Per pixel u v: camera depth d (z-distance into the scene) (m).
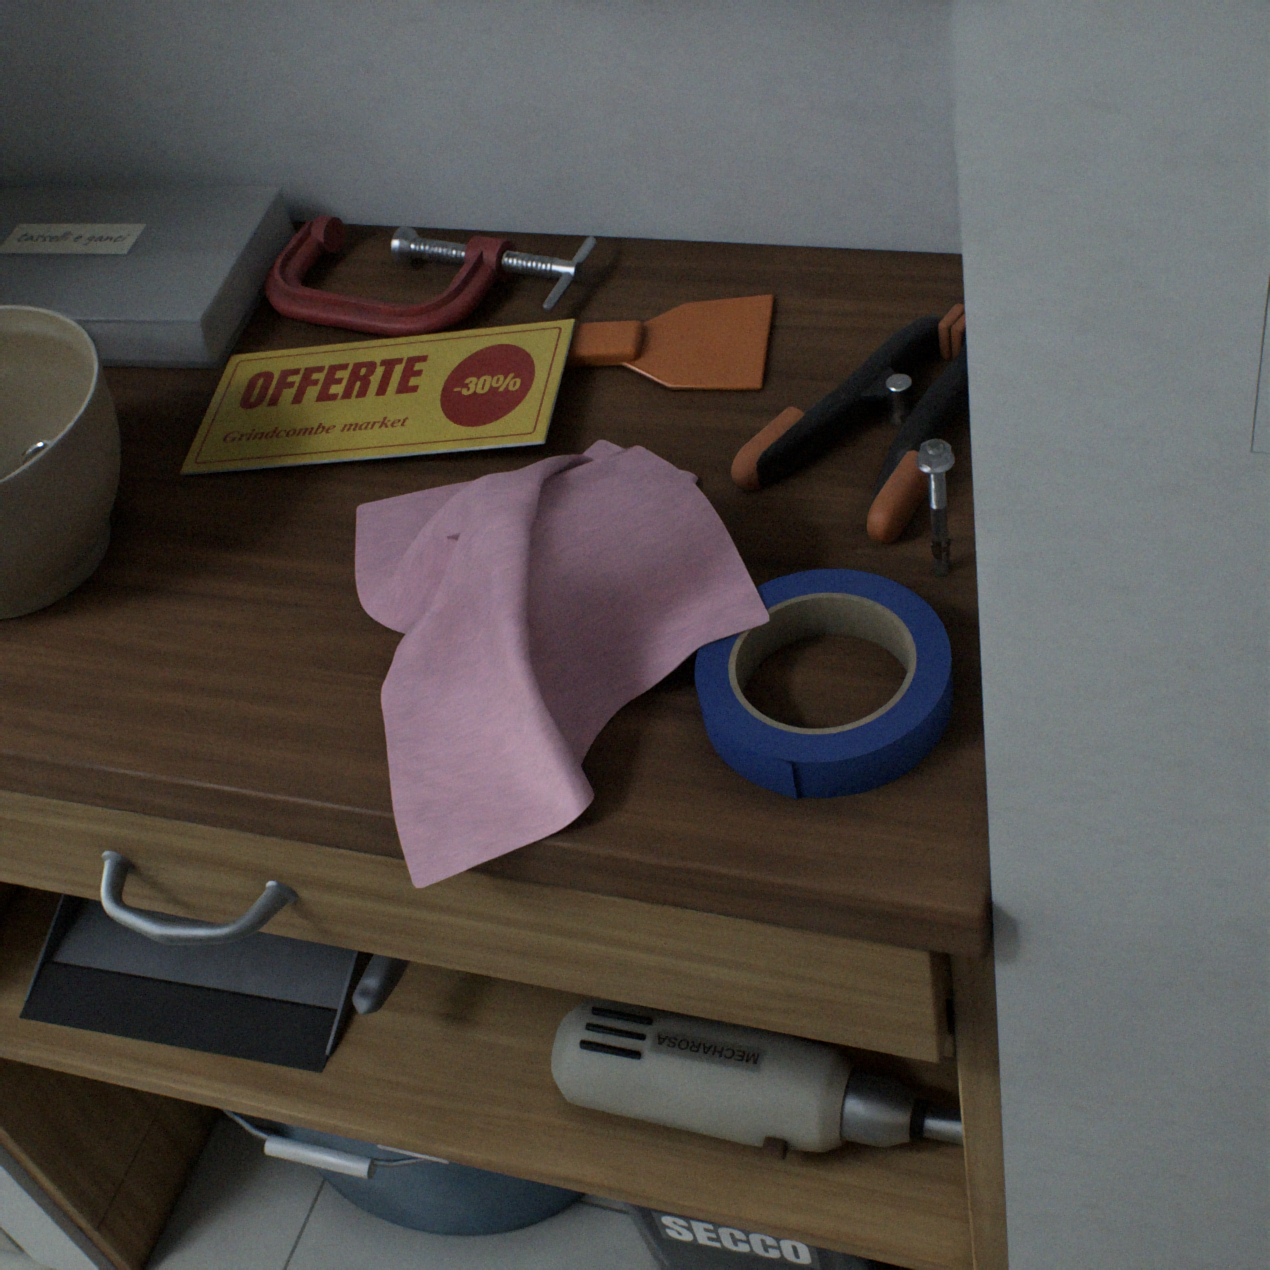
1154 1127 0.822
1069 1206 0.908
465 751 0.814
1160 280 0.479
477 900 0.837
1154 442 0.521
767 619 0.806
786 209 1.020
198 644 0.894
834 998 0.805
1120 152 0.454
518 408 0.951
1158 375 0.503
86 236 1.096
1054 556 0.568
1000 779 0.662
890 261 1.009
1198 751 0.617
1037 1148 0.871
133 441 1.013
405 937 0.889
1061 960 0.741
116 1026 1.269
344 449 0.963
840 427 0.908
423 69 1.024
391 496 0.945
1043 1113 0.843
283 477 0.970
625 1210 1.562
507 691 0.800
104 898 0.902
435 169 1.076
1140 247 0.473
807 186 1.004
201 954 1.295
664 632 0.821
